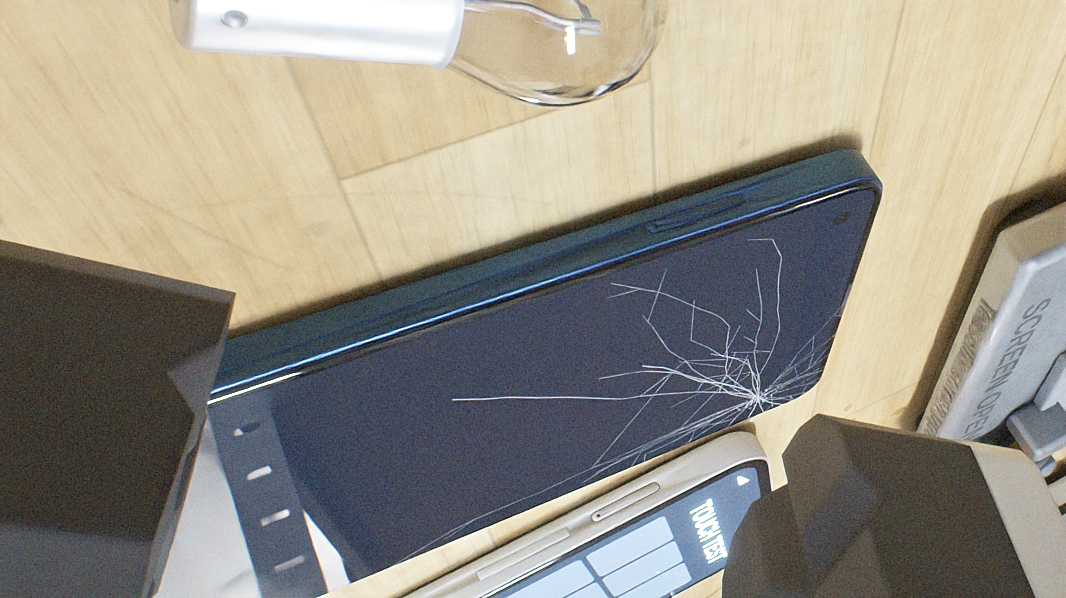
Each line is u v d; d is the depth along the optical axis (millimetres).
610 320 175
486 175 148
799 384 235
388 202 142
